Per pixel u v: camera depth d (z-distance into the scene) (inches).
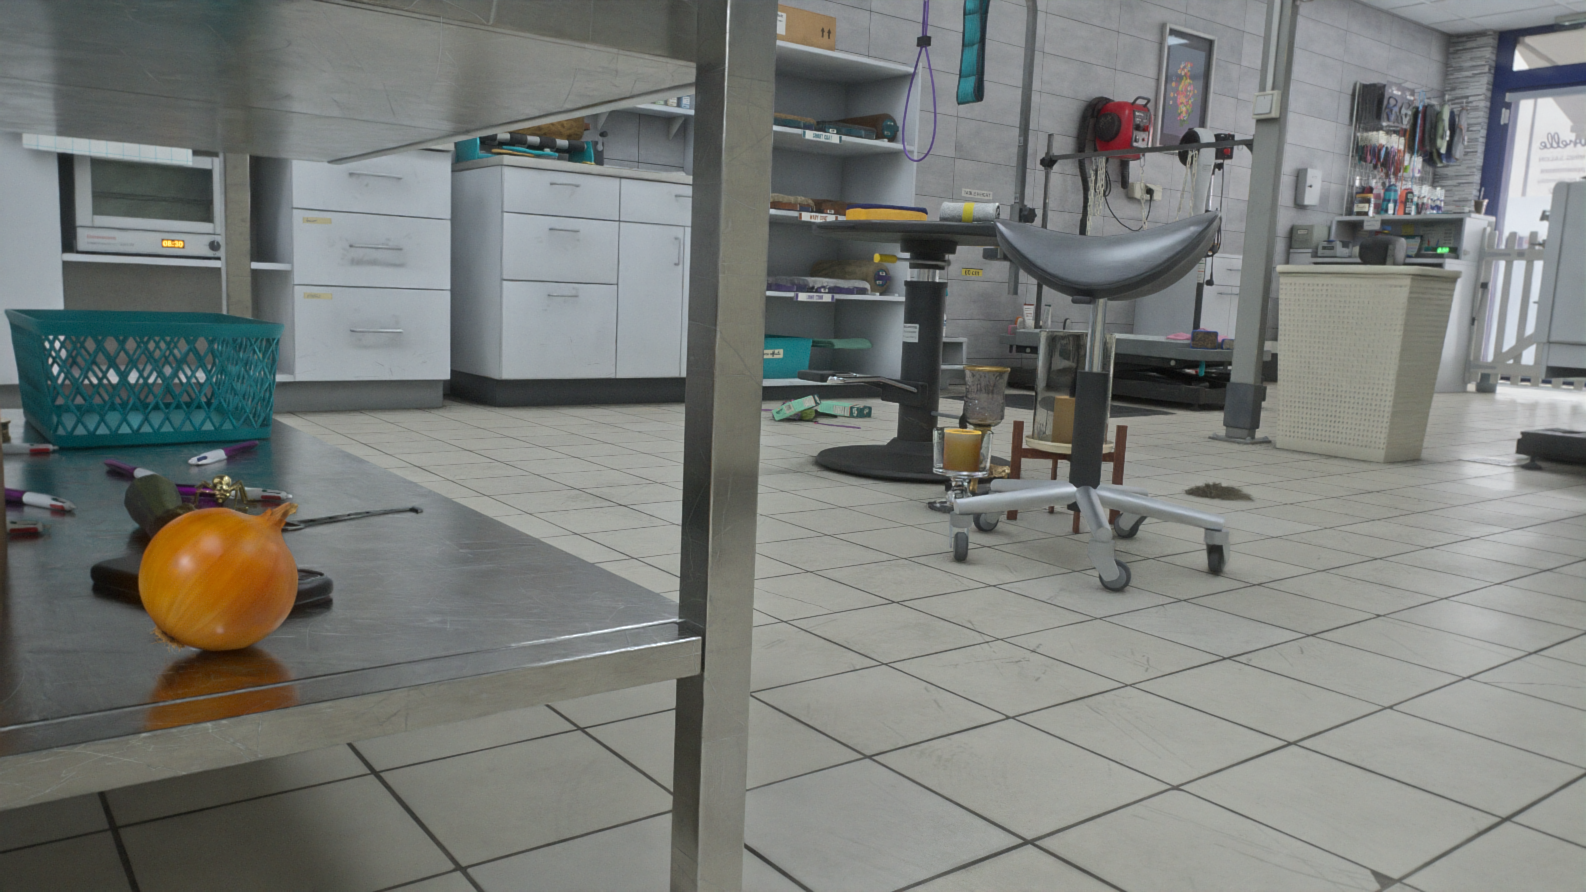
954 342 218.32
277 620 24.34
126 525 35.84
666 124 187.22
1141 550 83.69
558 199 156.26
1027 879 35.38
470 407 156.14
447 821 37.48
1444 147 322.10
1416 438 144.03
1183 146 209.06
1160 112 260.99
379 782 40.13
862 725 47.40
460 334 165.70
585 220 159.07
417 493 43.15
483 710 24.06
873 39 210.34
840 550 79.39
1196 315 244.86
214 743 20.94
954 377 218.67
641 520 86.52
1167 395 202.81
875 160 202.17
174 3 22.65
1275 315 303.02
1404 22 322.04
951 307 231.51
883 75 195.75
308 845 35.53
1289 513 101.79
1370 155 309.94
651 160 186.47
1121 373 214.16
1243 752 46.30
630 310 165.20
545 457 115.13
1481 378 285.15
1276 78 149.13
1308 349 145.99
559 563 33.44
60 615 26.52
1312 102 299.76
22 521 34.22
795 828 38.06
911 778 42.41
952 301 231.45
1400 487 120.25
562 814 38.33
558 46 25.18
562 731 45.38
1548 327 136.66
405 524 37.73
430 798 39.08
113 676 22.77
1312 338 145.42
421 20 23.20
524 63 27.34
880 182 201.41
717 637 27.36
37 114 41.20
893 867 35.76
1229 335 260.52
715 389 26.42
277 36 25.44
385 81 30.79
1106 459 92.26
